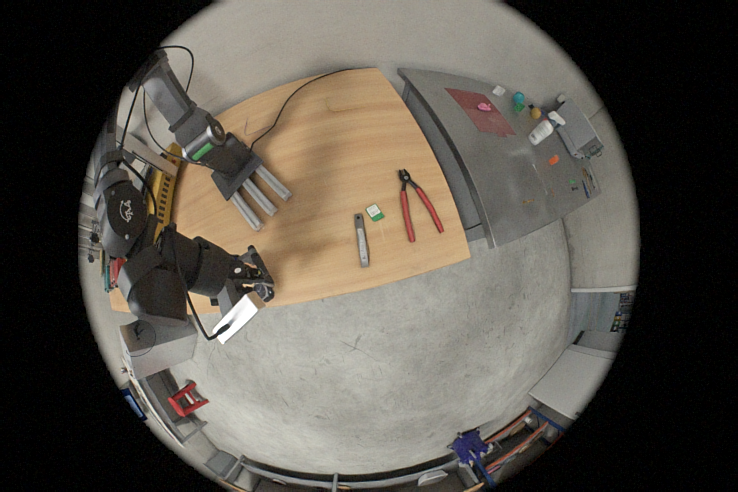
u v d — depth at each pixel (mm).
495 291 1060
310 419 898
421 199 347
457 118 390
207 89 285
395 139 371
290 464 706
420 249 331
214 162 256
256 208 346
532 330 983
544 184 363
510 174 363
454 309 1049
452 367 975
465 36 229
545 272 1069
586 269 770
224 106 405
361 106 390
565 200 358
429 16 178
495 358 966
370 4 153
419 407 918
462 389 931
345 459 777
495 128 390
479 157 368
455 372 966
